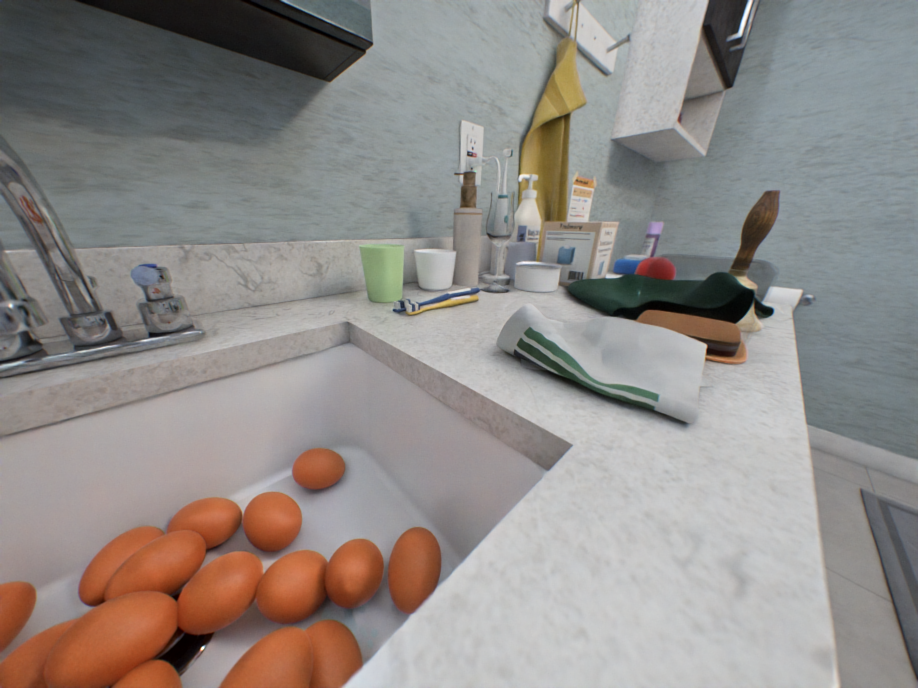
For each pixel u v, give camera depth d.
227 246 0.386
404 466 0.318
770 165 1.268
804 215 1.234
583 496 0.137
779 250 1.309
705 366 0.266
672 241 1.579
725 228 1.417
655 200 1.589
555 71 0.696
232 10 0.280
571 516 0.128
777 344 0.317
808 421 1.375
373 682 0.081
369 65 0.453
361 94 0.458
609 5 0.816
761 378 0.246
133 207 0.333
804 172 1.207
